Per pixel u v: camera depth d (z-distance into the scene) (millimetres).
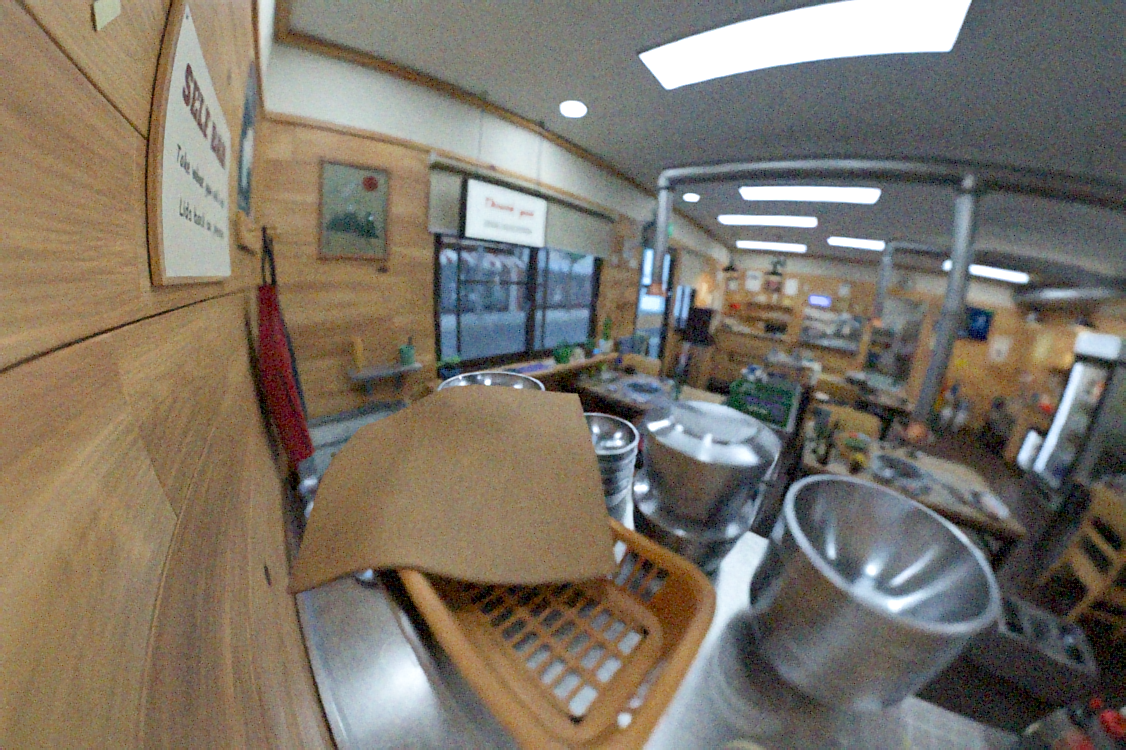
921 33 469
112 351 110
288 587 168
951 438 3011
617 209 2635
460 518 207
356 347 1240
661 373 4246
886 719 88
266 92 732
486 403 309
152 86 114
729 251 5736
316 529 207
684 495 199
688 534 199
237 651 155
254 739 103
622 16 799
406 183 1301
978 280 2964
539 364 2217
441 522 198
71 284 71
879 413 2829
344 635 407
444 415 295
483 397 316
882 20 498
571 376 2593
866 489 170
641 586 192
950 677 616
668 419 227
